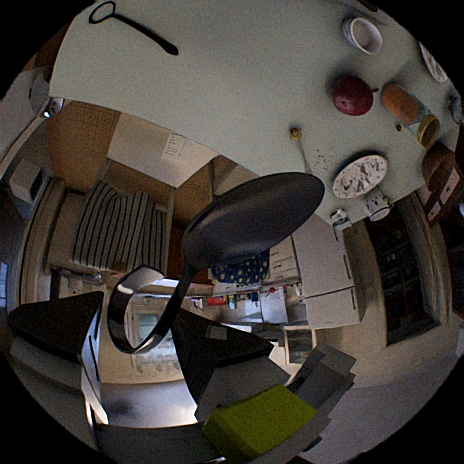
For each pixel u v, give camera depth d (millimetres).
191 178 1359
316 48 103
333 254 1372
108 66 95
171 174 692
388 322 1628
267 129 244
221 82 165
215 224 63
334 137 251
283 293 1942
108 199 532
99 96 131
